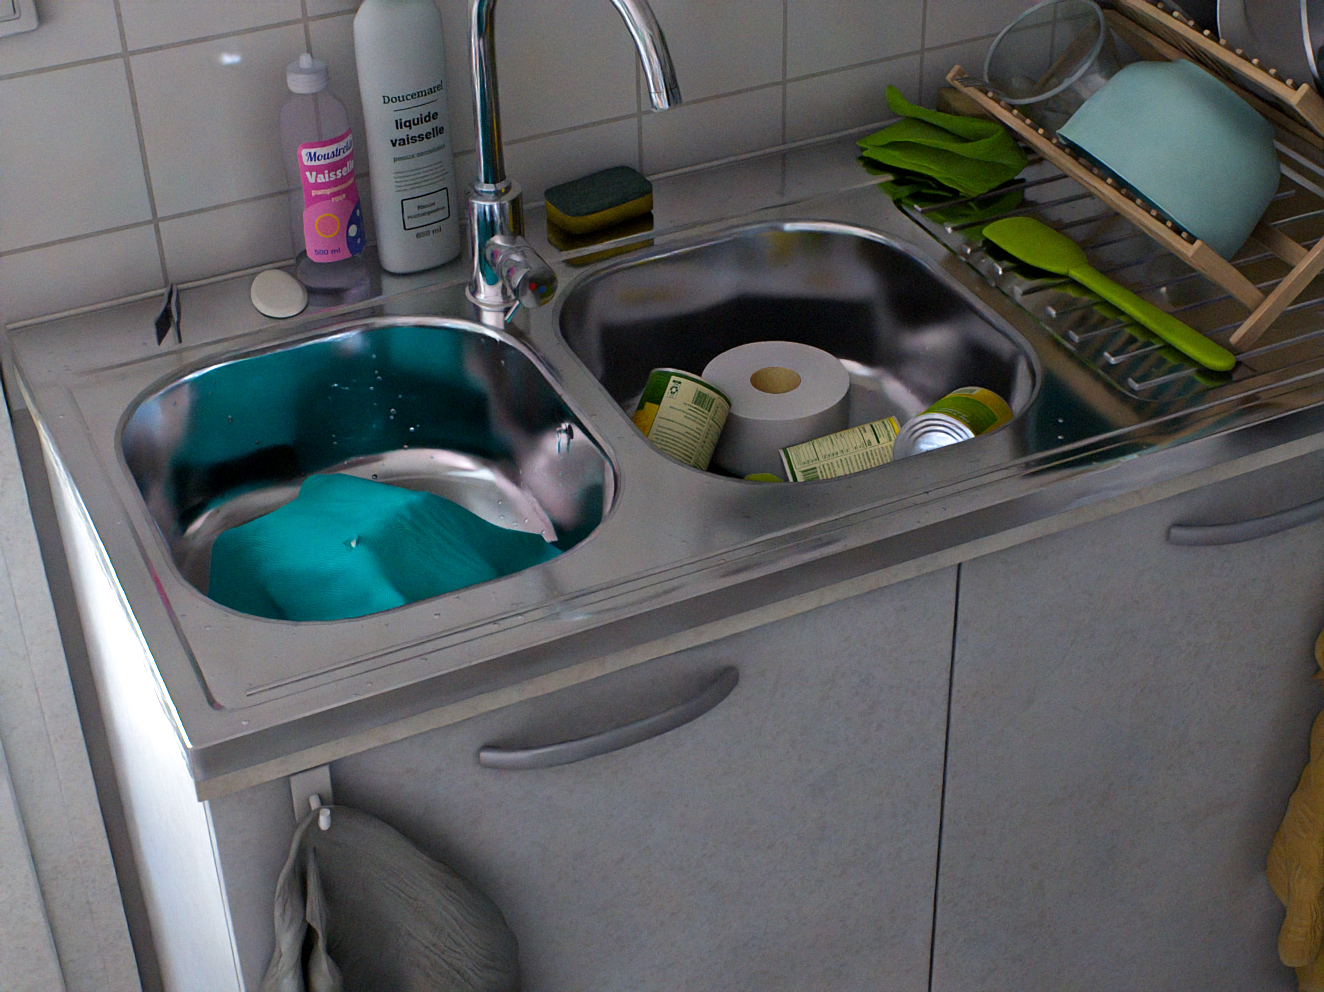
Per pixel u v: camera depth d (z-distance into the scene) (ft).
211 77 5.932
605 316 6.369
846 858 5.850
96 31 5.727
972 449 5.477
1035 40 7.098
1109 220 6.485
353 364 6.116
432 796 5.066
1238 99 5.635
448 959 5.141
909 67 6.934
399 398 6.209
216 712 4.688
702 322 6.568
